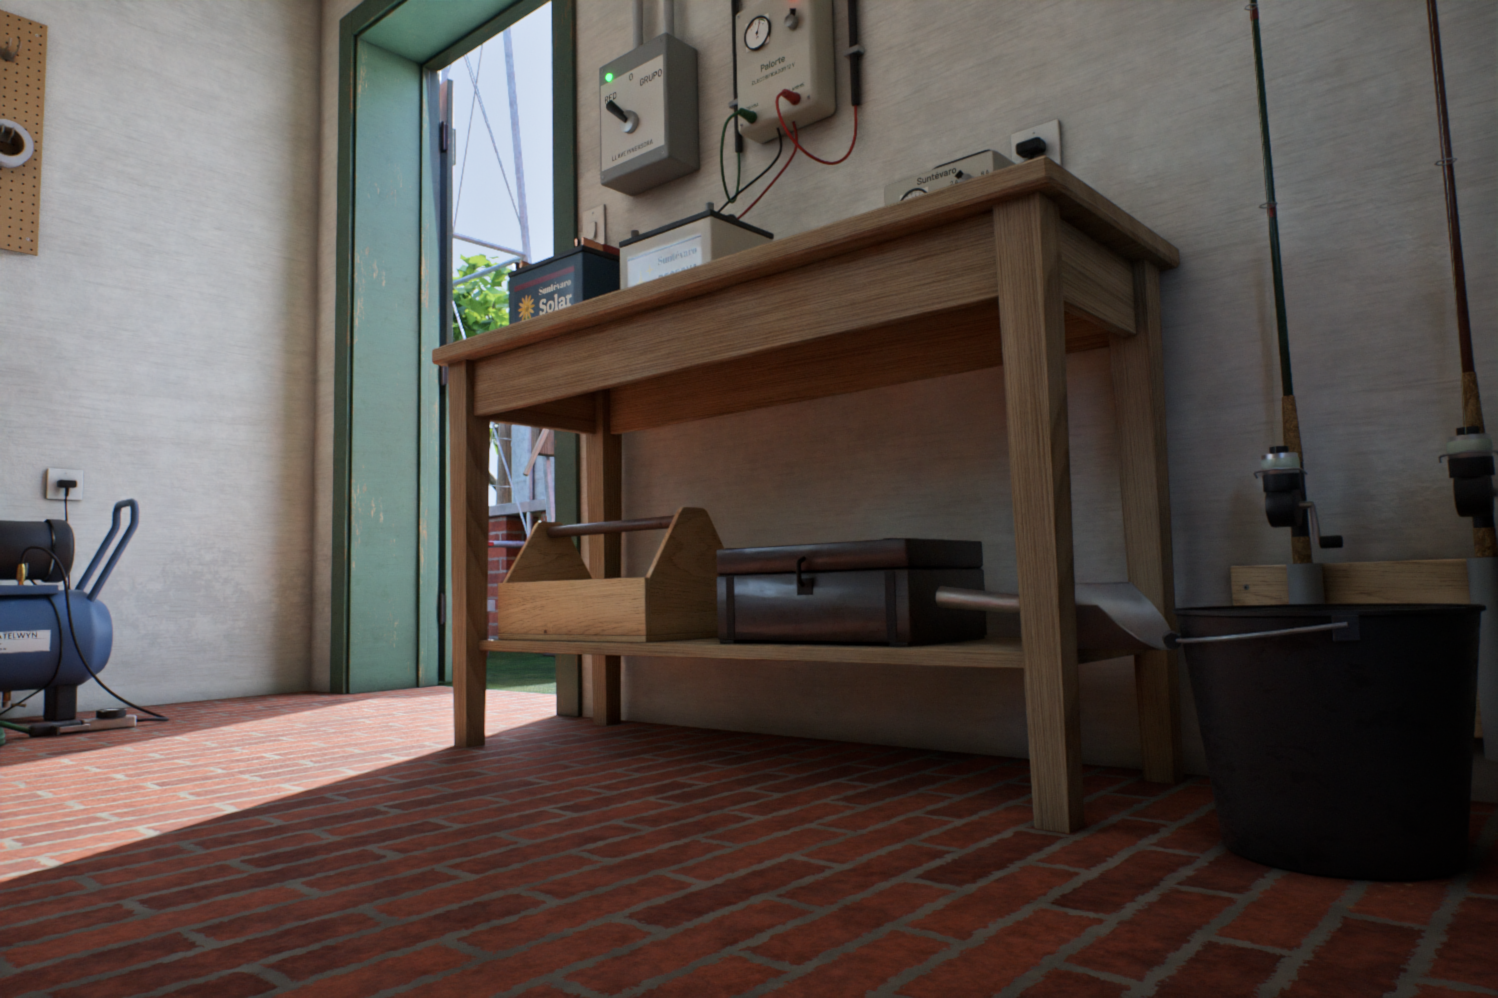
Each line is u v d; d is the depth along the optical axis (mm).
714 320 1574
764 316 1506
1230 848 1047
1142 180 1576
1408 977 713
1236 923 834
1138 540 1460
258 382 3207
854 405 1912
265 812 1373
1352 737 938
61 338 2808
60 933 884
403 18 3187
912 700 1793
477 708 1951
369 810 1369
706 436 2160
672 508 2216
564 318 1750
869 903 911
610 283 2001
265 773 1688
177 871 1080
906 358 1756
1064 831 1153
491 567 5497
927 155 1837
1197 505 1495
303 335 3330
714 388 2053
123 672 2855
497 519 5486
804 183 2022
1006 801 1325
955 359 1692
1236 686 1005
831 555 1484
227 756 1888
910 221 1301
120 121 2967
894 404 1853
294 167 3355
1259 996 687
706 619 1824
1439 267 1315
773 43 1998
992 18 1765
